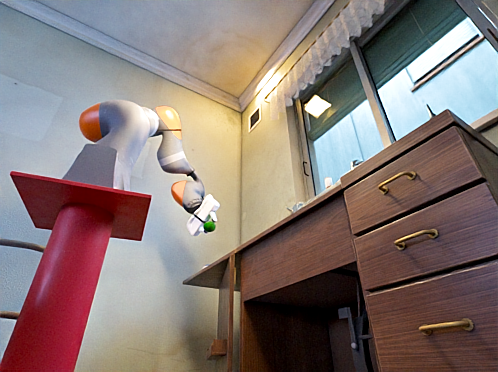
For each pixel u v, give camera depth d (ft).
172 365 5.163
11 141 5.447
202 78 8.887
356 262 2.427
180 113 8.195
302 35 7.576
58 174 5.633
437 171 1.916
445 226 1.773
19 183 2.408
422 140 2.075
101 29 7.557
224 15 7.338
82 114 3.366
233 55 8.270
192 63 8.452
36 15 7.009
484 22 4.112
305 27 7.495
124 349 4.887
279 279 3.052
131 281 5.451
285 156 6.666
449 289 1.653
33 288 2.291
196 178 5.084
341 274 2.714
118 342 4.888
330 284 3.006
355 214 2.387
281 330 3.598
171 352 5.253
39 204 2.702
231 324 3.380
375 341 1.927
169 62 8.406
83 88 6.847
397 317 1.852
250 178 7.790
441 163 1.910
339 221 2.598
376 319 1.965
